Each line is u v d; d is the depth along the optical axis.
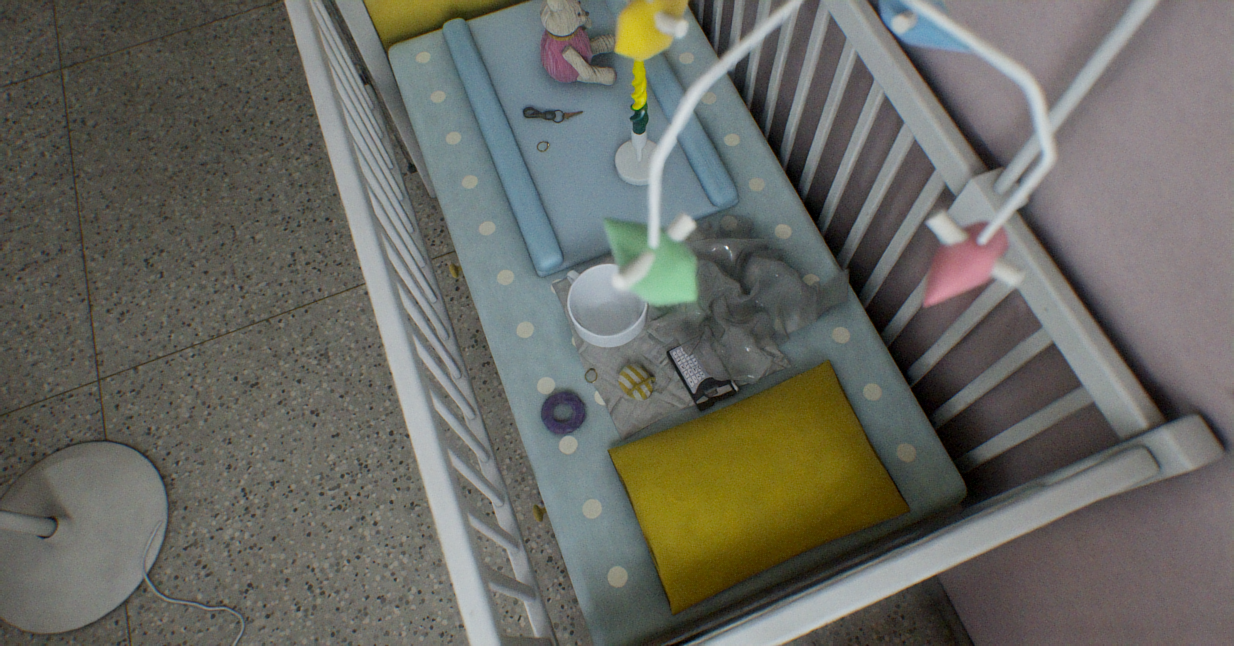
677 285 0.497
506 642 0.713
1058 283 0.798
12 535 1.583
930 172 0.999
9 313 1.832
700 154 1.259
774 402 1.080
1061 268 0.829
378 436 1.682
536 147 1.301
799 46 1.221
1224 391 0.685
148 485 1.630
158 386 1.745
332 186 1.949
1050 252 0.836
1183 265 0.678
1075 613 1.047
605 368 1.156
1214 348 0.678
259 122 2.037
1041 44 0.742
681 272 0.495
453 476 0.765
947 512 1.144
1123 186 0.710
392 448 1.670
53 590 1.537
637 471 1.054
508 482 1.632
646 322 1.184
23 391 1.750
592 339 1.106
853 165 1.133
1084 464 0.831
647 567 1.040
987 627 1.330
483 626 0.683
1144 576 0.881
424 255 1.354
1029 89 0.380
